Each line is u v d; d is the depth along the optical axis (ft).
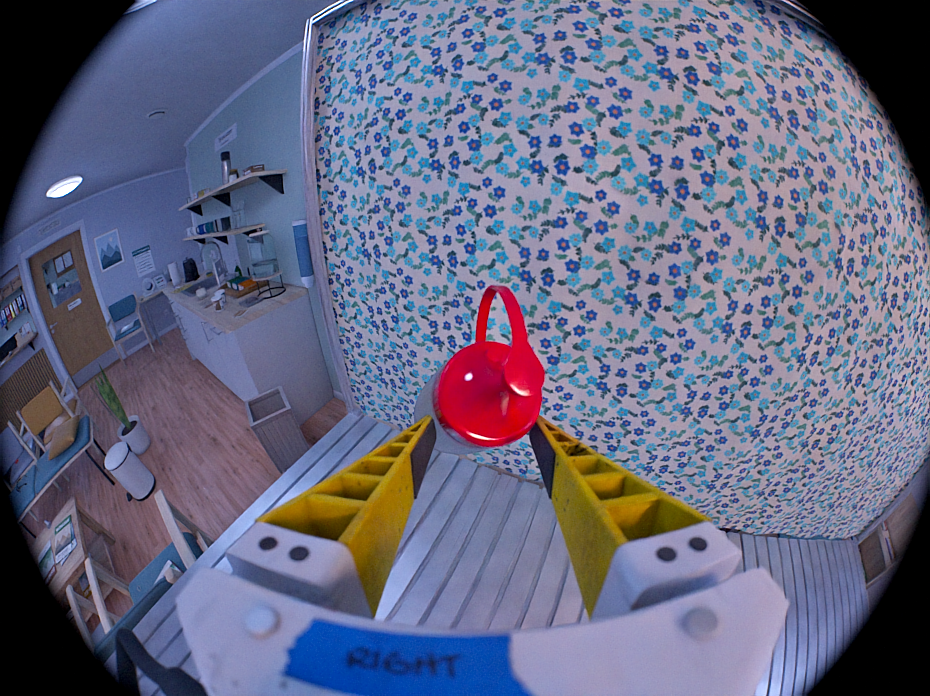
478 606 1.174
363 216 1.456
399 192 1.279
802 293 0.666
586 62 0.675
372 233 1.479
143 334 8.207
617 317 1.169
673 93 0.603
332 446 2.103
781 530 1.123
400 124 1.090
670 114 0.657
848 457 0.670
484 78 0.858
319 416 6.248
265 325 4.570
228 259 6.445
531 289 1.261
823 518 0.846
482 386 0.397
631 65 0.618
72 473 2.370
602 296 1.158
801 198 0.518
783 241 0.649
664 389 1.186
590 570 0.178
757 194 0.633
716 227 0.780
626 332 1.172
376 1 0.713
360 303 1.801
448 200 1.231
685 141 0.682
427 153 1.142
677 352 1.082
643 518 0.194
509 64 0.793
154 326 7.966
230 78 2.738
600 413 1.434
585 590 0.178
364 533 0.181
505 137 0.977
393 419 2.304
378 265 1.569
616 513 0.194
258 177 3.753
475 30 0.732
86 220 3.875
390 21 0.780
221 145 4.434
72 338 4.458
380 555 0.205
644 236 0.951
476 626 1.074
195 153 5.072
